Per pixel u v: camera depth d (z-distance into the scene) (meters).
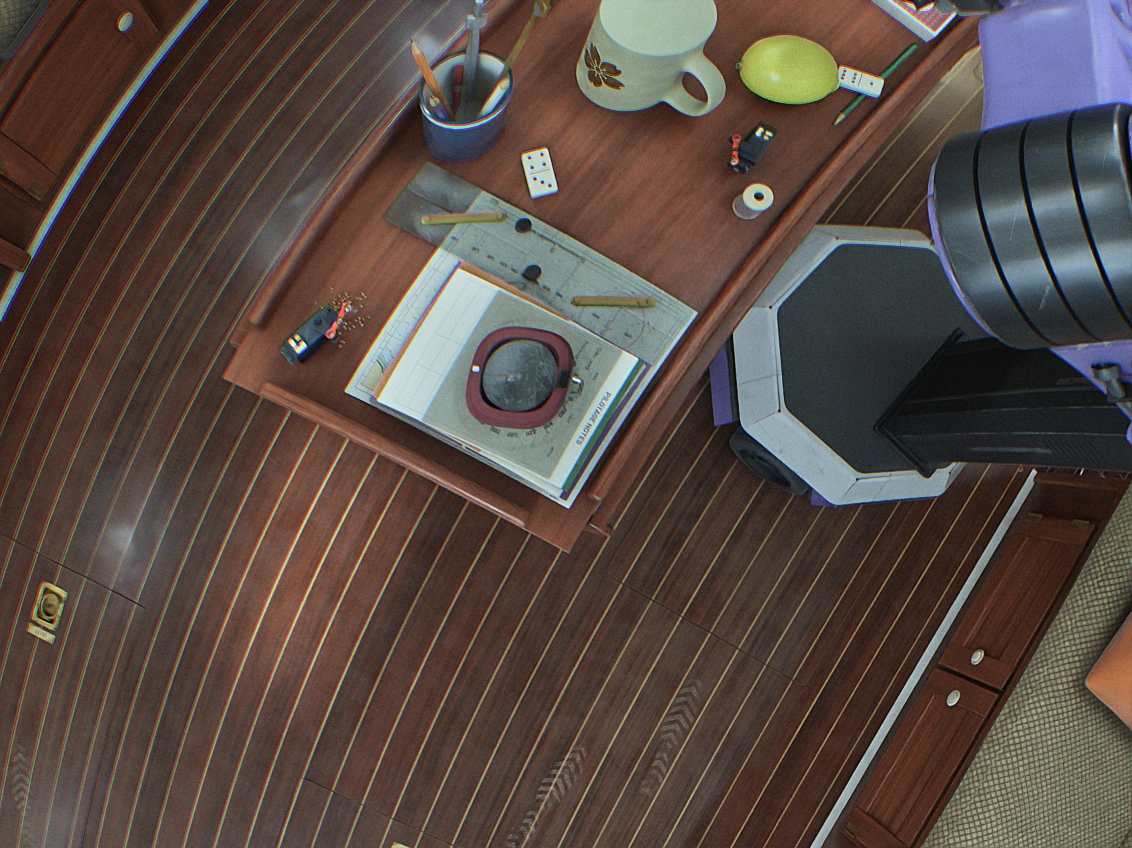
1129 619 1.334
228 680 1.172
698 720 1.590
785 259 0.679
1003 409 0.995
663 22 0.424
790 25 0.546
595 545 1.385
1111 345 0.279
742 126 0.586
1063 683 1.398
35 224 0.637
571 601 1.406
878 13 0.566
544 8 0.335
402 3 0.777
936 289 1.194
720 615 1.531
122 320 0.824
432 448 0.610
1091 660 1.398
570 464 0.639
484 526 1.289
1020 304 0.245
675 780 1.615
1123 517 1.362
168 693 1.122
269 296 0.464
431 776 1.408
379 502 1.190
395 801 1.393
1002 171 0.211
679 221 0.610
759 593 1.545
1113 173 0.191
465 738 1.412
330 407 0.553
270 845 1.307
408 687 1.333
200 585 1.088
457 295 0.537
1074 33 0.205
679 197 0.599
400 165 0.481
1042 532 1.577
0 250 0.580
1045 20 0.210
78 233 0.702
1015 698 1.420
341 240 0.491
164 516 1.009
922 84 0.636
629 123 0.546
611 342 0.621
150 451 0.951
